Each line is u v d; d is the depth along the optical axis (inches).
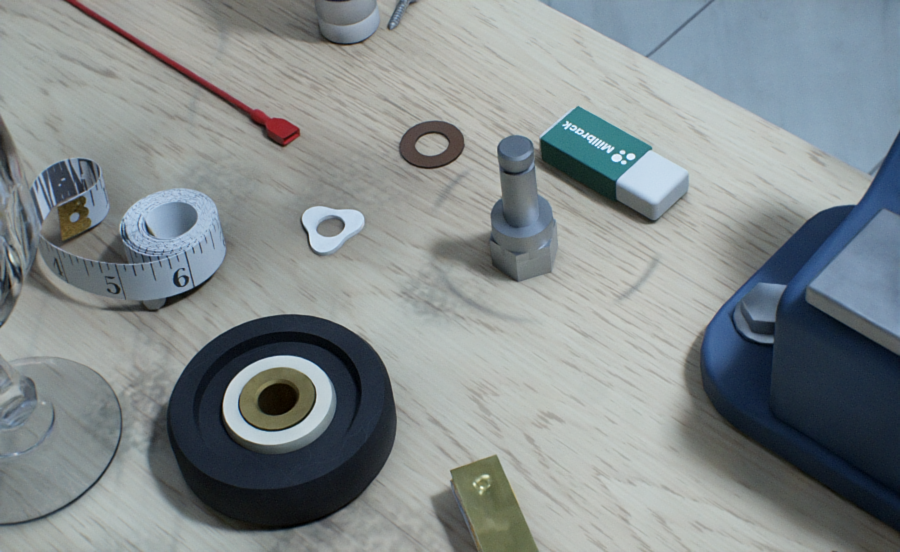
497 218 24.10
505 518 21.31
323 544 21.98
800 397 21.20
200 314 24.62
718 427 22.58
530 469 22.43
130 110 27.47
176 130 27.08
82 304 24.94
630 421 22.77
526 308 24.15
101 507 22.65
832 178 25.19
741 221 24.81
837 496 21.74
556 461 22.47
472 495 21.55
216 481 21.74
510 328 23.95
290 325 23.23
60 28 28.92
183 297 24.85
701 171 25.51
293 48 28.06
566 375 23.34
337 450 21.85
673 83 26.74
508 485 21.60
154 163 26.65
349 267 24.93
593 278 24.38
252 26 28.50
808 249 23.59
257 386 22.60
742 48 79.21
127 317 24.70
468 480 21.69
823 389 20.74
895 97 76.34
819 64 78.10
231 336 23.20
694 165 25.60
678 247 24.61
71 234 25.58
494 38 27.77
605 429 22.72
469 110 26.77
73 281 24.77
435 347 23.85
